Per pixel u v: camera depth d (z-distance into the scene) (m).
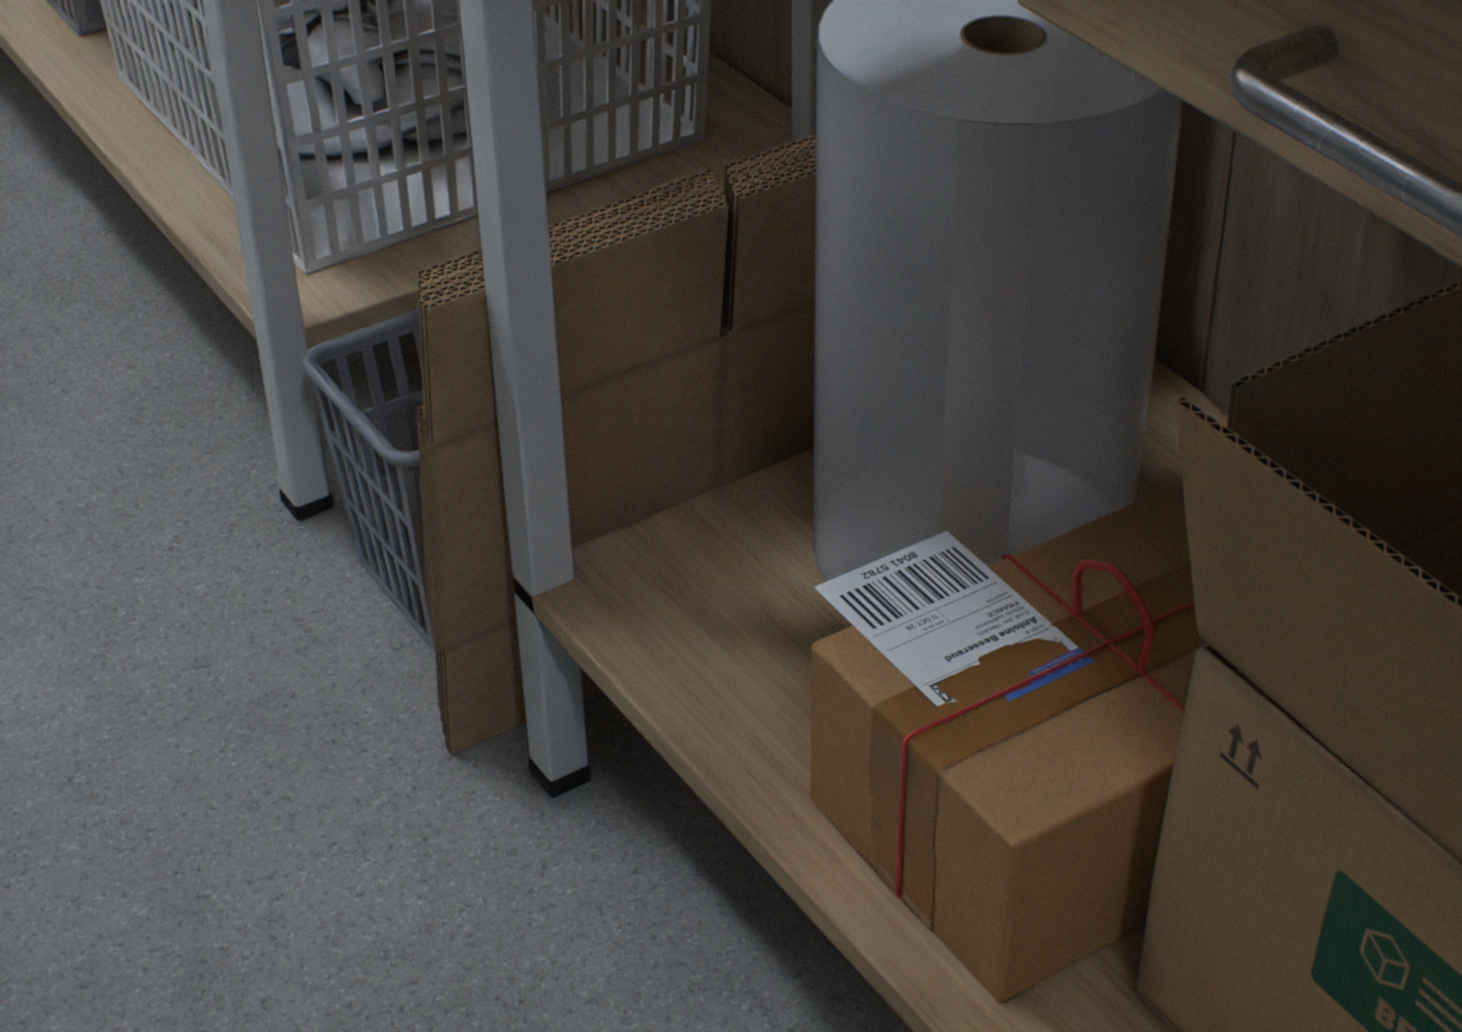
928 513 1.138
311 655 1.413
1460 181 0.548
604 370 1.213
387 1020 1.190
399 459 1.303
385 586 1.453
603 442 1.248
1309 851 0.854
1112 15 0.638
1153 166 1.045
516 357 1.129
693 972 1.213
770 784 1.110
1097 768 0.973
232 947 1.230
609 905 1.251
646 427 1.260
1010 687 1.010
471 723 1.336
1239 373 1.343
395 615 1.441
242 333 1.691
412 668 1.403
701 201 1.190
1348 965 0.854
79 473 1.561
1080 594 1.039
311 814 1.307
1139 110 1.015
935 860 1.005
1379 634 0.753
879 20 1.077
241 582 1.469
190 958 1.224
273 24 1.372
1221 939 0.923
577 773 1.314
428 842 1.289
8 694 1.389
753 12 1.665
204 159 1.595
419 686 1.390
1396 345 0.849
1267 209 1.270
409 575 1.391
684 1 1.538
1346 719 0.802
